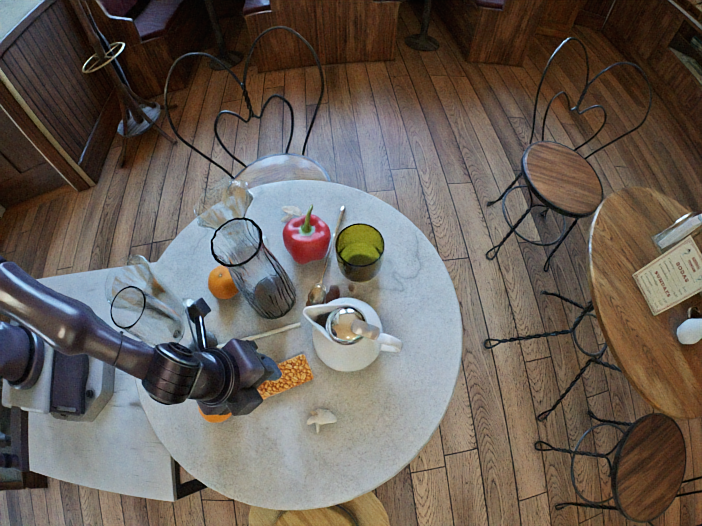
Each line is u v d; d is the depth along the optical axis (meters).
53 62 1.048
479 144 1.709
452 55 2.064
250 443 0.477
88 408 0.536
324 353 0.475
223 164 1.622
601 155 1.749
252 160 1.631
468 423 1.178
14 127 1.073
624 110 1.985
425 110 1.801
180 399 0.286
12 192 1.448
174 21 1.590
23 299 0.200
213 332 0.543
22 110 0.942
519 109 1.856
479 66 2.025
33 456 0.509
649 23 1.901
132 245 1.435
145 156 1.659
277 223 0.626
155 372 0.272
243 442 0.477
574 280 1.413
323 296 0.568
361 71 1.941
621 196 0.686
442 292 0.580
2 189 1.383
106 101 1.616
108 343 0.250
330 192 0.655
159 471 0.541
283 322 0.554
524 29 1.759
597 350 1.286
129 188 1.570
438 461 1.124
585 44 2.383
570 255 1.462
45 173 1.441
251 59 2.011
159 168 1.620
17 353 0.389
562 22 2.187
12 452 0.367
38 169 1.390
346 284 0.582
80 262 1.395
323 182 0.664
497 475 1.100
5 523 0.808
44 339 0.213
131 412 0.582
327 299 0.570
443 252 1.447
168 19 1.527
